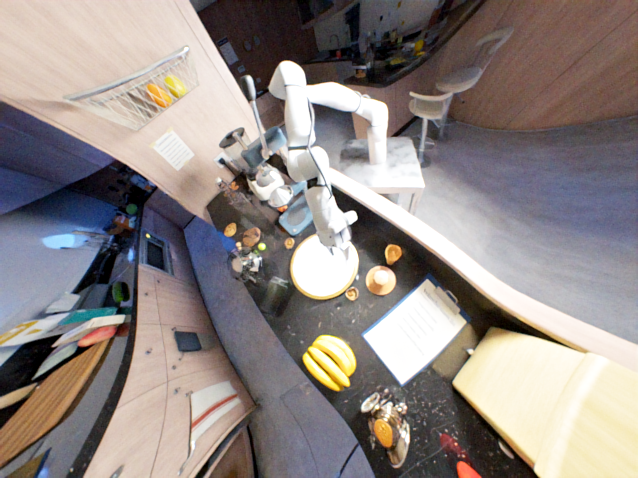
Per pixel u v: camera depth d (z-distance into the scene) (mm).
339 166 945
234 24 1852
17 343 868
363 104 630
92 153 1560
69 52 492
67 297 1018
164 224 2147
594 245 997
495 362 309
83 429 634
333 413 998
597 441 220
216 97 753
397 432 299
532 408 246
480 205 1361
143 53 537
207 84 683
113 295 1004
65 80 504
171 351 958
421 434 336
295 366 1269
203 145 880
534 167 1339
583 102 1361
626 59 1246
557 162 1305
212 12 1724
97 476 601
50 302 1082
